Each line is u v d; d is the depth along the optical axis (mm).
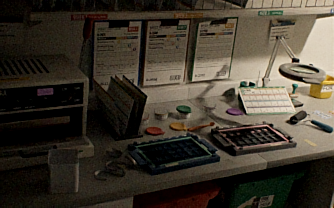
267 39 2463
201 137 1955
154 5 1828
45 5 1676
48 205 1449
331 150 1965
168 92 2252
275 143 1925
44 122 1662
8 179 1557
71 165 1476
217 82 2400
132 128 1901
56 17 1620
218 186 1947
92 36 2004
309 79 1831
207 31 2256
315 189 2203
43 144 1635
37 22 1714
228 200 2082
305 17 2523
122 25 2036
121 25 2034
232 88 2423
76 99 1684
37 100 1620
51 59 1823
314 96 2496
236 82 2426
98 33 2009
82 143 1694
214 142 1924
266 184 2069
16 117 1647
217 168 1736
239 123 2118
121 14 1721
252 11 1982
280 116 2233
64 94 1656
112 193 1540
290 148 1940
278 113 2251
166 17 1809
